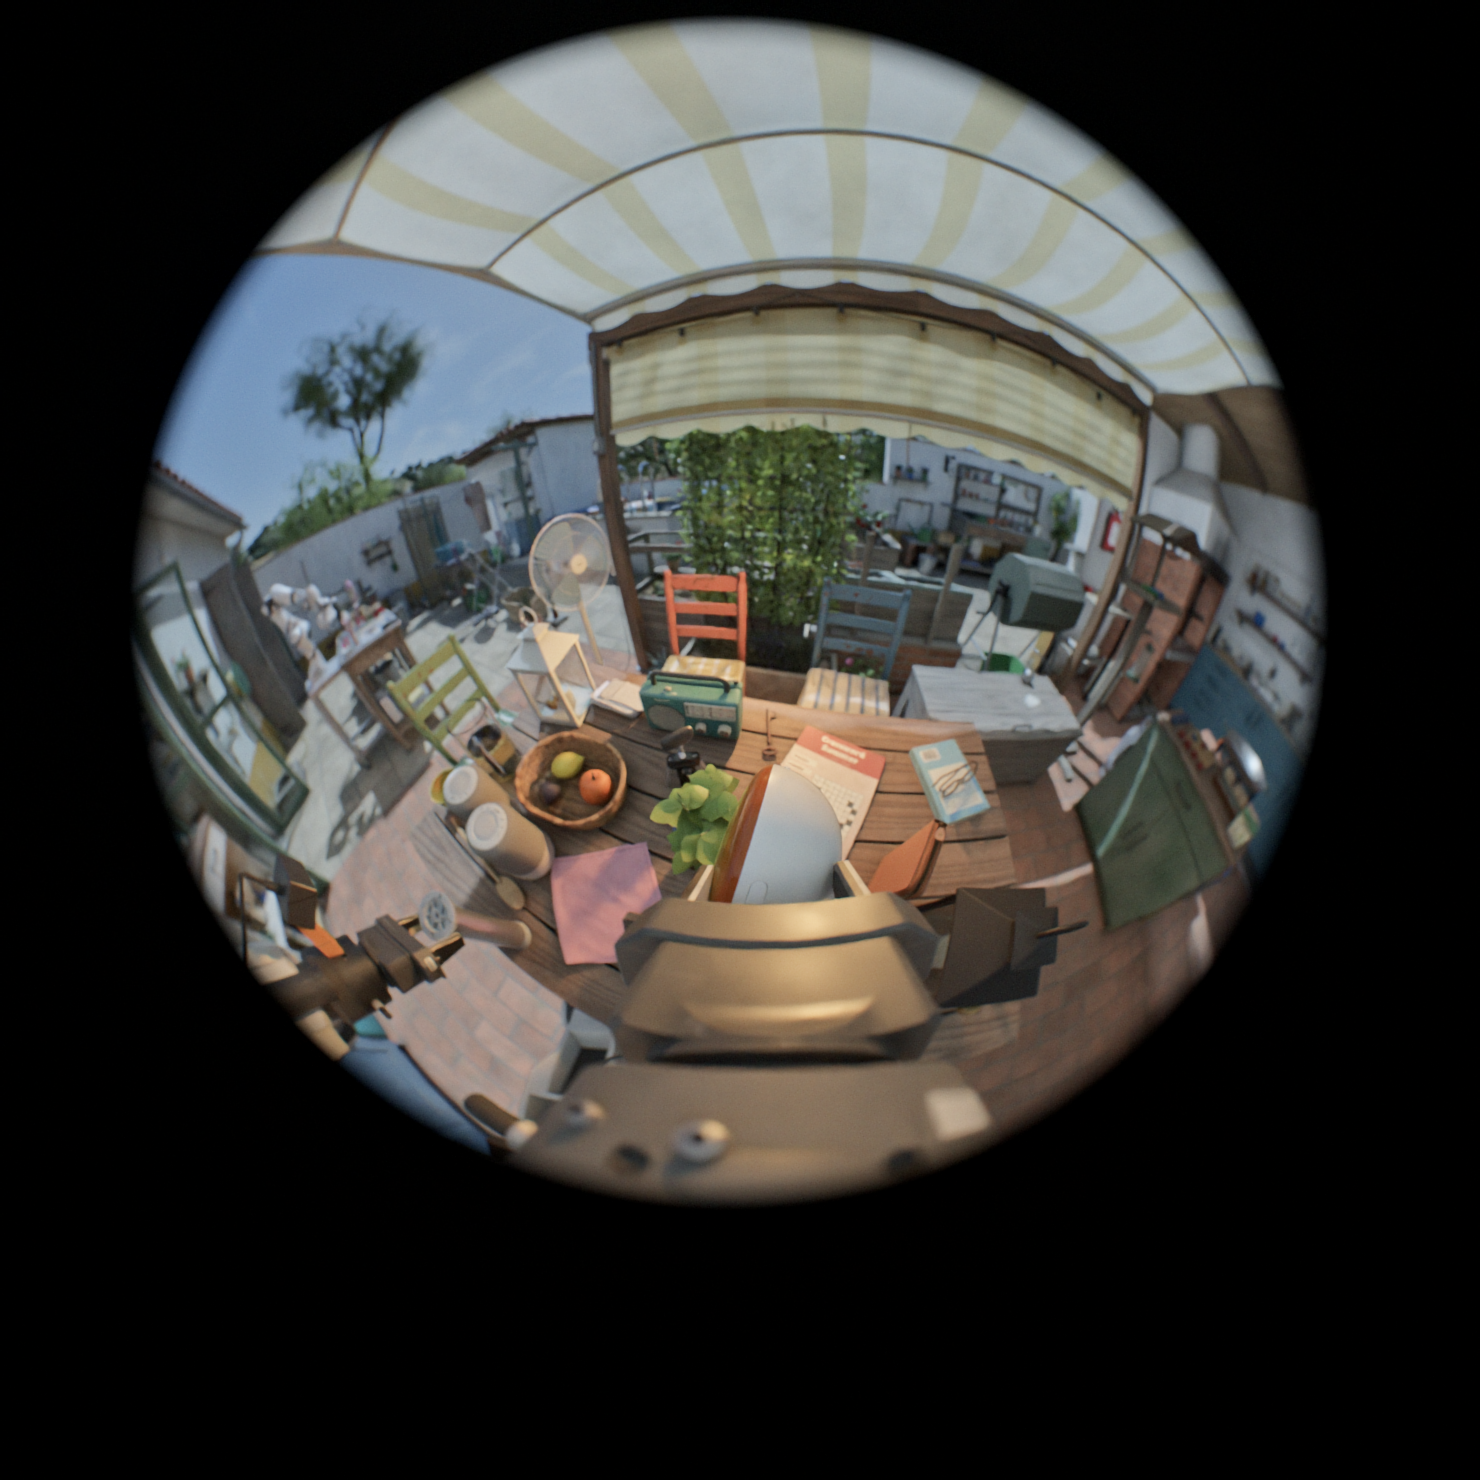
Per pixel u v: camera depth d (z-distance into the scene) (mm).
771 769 184
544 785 448
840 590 1067
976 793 387
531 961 161
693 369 977
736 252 489
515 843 268
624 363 1011
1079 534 1055
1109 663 946
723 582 1170
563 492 4105
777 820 133
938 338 604
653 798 498
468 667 846
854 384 831
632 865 365
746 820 136
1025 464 712
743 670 1239
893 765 524
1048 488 2553
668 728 638
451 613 2953
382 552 2472
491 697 938
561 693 591
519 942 176
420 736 1196
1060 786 729
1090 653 1052
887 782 490
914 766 507
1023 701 882
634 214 261
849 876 98
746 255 512
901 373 753
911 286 470
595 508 3467
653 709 611
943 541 3392
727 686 580
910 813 415
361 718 1118
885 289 517
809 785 174
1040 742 719
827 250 435
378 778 780
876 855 358
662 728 648
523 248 261
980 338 519
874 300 597
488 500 4473
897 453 3365
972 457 2944
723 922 63
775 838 123
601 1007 123
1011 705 884
